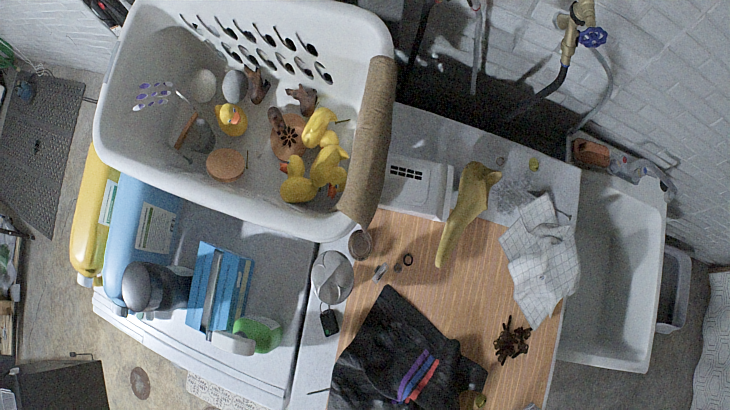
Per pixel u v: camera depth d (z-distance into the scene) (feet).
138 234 2.458
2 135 6.634
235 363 2.992
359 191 2.110
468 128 3.255
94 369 5.683
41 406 3.879
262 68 3.020
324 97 3.120
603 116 3.421
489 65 3.456
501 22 2.837
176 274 2.539
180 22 2.659
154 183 2.165
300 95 3.027
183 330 3.019
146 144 2.782
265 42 2.715
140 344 6.077
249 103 3.123
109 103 2.299
